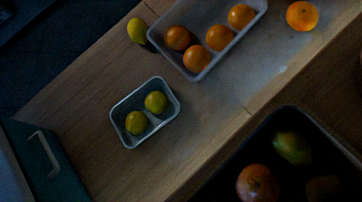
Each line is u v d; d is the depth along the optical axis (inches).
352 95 27.73
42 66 87.24
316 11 35.26
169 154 35.39
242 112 35.16
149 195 34.28
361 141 26.26
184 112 36.78
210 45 38.28
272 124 28.05
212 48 38.39
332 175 24.75
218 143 34.54
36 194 28.76
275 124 28.11
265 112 26.13
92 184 36.26
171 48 39.69
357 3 36.64
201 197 27.01
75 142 38.72
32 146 33.54
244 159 27.69
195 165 34.27
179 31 39.33
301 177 26.13
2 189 28.32
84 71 42.25
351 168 25.49
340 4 37.09
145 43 40.74
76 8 92.12
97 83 41.07
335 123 27.22
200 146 34.89
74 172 36.67
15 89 86.55
